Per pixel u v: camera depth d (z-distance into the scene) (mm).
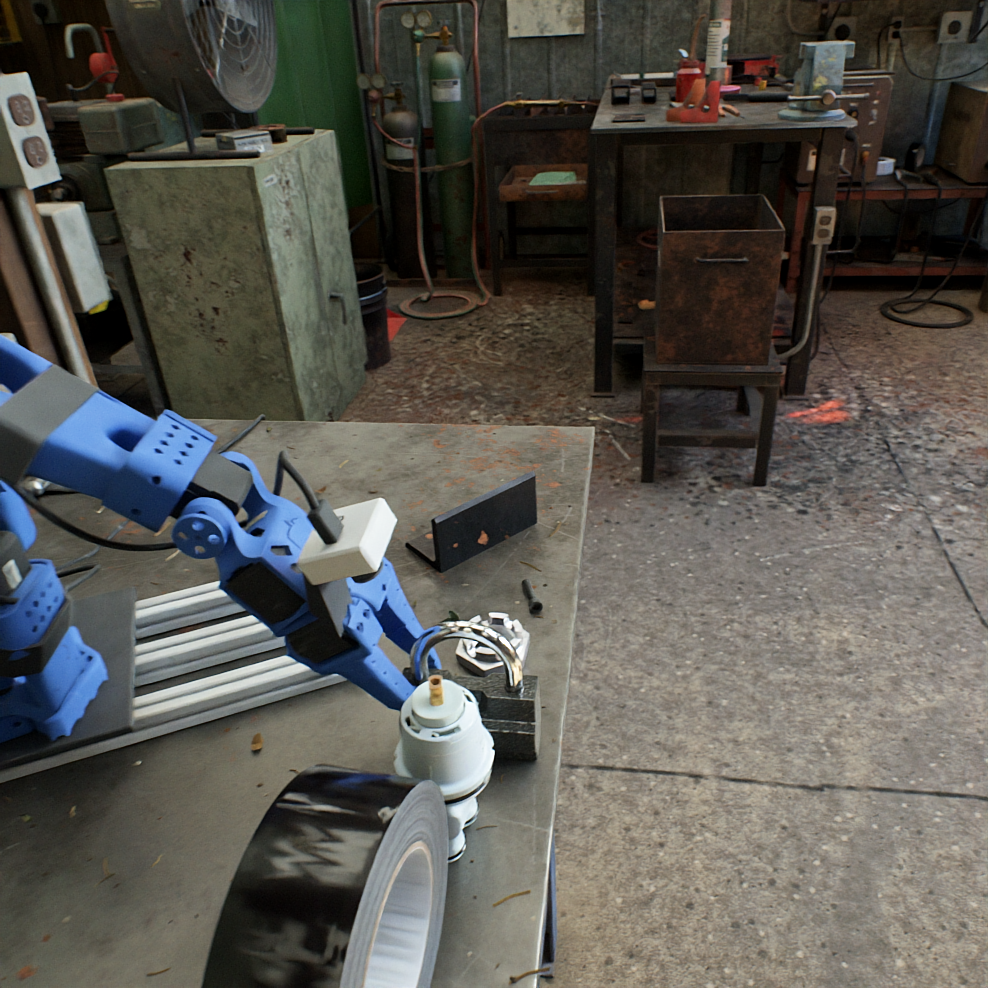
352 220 4551
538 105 3567
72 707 479
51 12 4144
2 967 387
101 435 373
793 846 1366
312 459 808
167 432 391
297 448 830
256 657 564
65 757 487
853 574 1984
